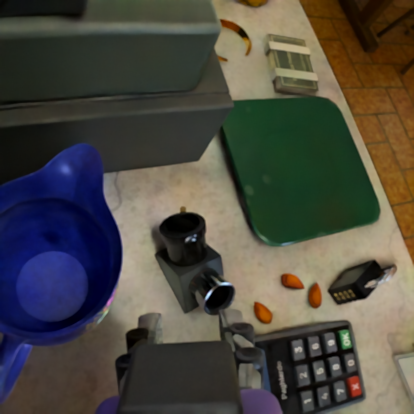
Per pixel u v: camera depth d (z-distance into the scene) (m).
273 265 0.397
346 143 0.469
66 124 0.271
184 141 0.351
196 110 0.305
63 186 0.251
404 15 1.990
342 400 0.342
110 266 0.307
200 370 0.108
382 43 2.150
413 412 0.386
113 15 0.222
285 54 0.493
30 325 0.297
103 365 0.315
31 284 0.317
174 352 0.118
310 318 0.389
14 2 0.191
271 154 0.438
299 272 0.403
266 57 0.500
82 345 0.316
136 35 0.230
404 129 1.938
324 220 0.420
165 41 0.242
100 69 0.249
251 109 0.441
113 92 0.277
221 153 0.425
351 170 0.459
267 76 0.488
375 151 1.808
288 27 0.536
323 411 0.332
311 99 0.474
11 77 0.230
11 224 0.284
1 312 0.281
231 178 0.418
